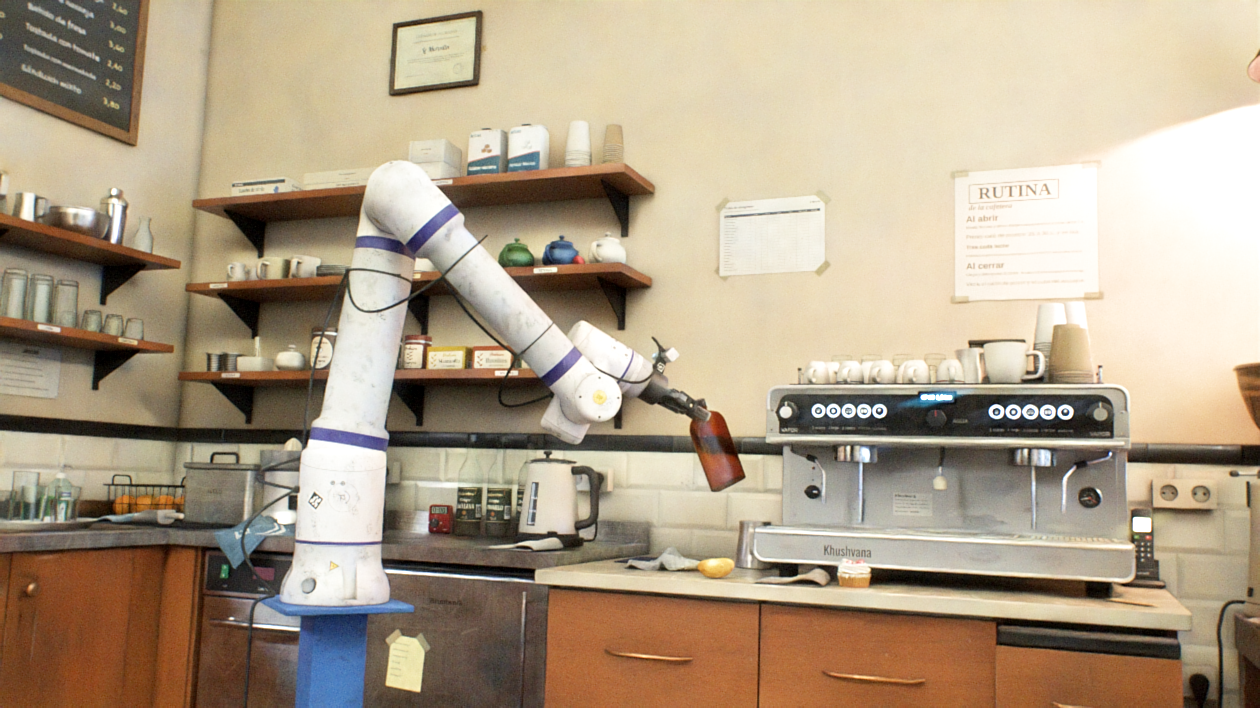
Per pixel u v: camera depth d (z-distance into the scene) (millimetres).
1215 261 2591
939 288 2825
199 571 2882
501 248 3331
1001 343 2294
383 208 2139
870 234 2909
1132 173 2683
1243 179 2590
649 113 3197
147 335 3602
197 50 3825
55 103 3270
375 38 3606
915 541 2194
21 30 3166
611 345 2393
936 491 2424
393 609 1984
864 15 2987
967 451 2409
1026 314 2737
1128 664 1848
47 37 3247
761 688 2150
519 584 2517
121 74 3501
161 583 2908
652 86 3204
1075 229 2715
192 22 3805
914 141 2895
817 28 3034
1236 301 2565
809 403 2392
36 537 2524
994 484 2380
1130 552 2046
